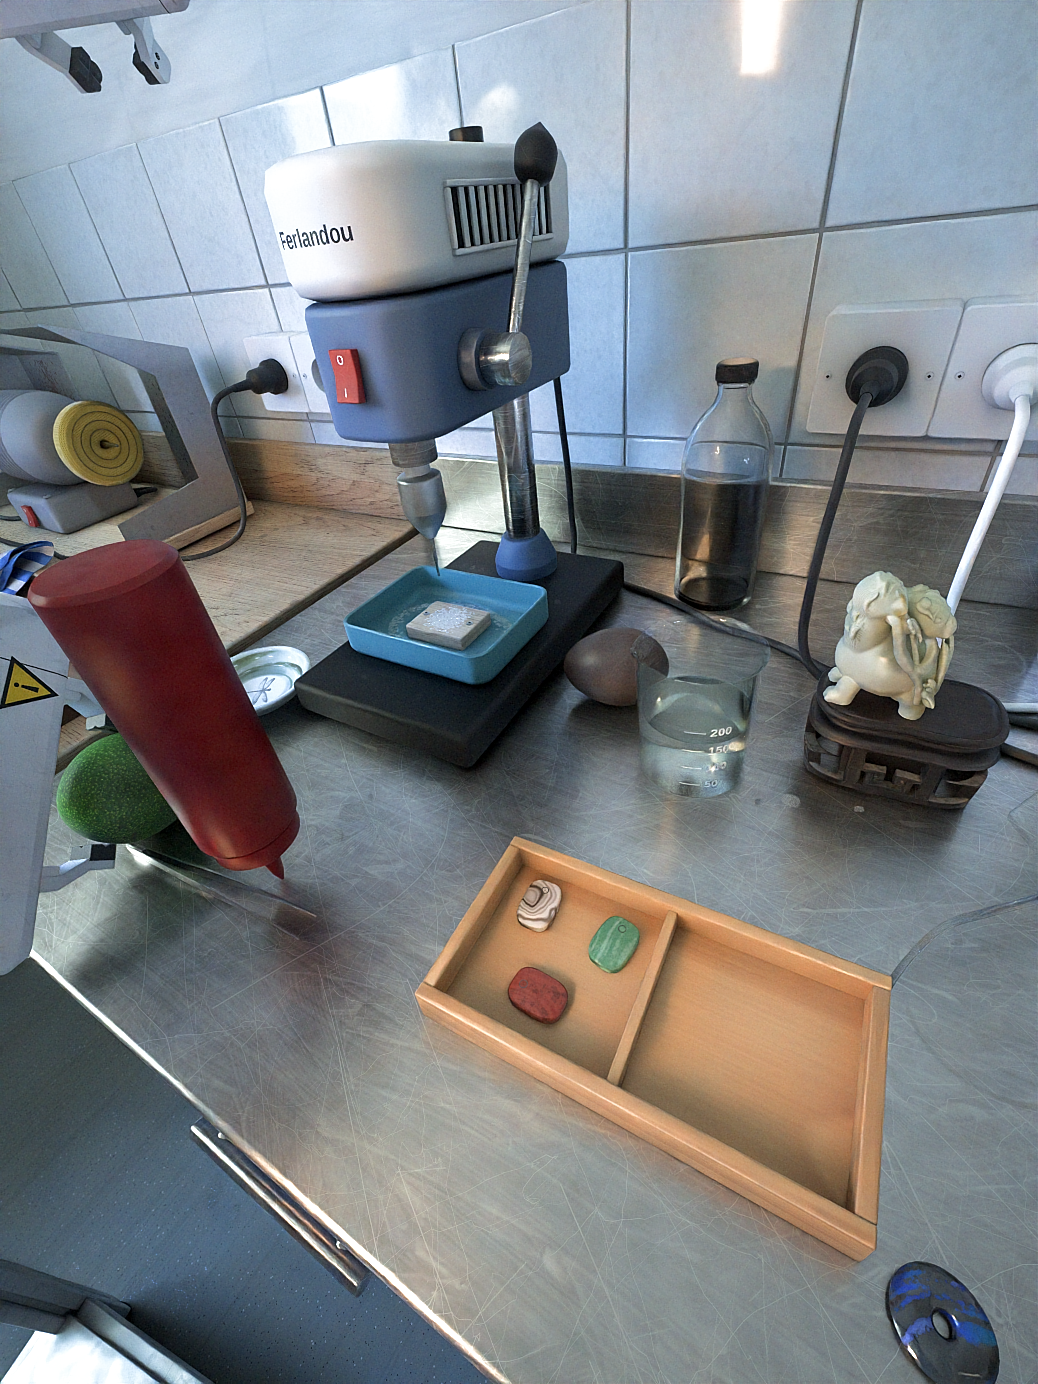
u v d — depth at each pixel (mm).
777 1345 198
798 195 439
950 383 425
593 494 643
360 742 458
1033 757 370
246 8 561
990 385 404
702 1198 228
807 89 407
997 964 283
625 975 291
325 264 313
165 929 346
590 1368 198
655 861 347
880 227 427
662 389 562
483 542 643
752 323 497
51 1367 741
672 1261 216
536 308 418
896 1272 206
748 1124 240
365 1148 252
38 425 761
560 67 466
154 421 995
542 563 558
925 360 425
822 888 323
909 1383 189
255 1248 924
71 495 829
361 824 393
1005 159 381
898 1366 192
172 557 242
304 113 585
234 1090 275
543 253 405
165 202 729
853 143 410
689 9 413
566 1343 203
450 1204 235
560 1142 247
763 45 405
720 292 496
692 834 359
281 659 537
